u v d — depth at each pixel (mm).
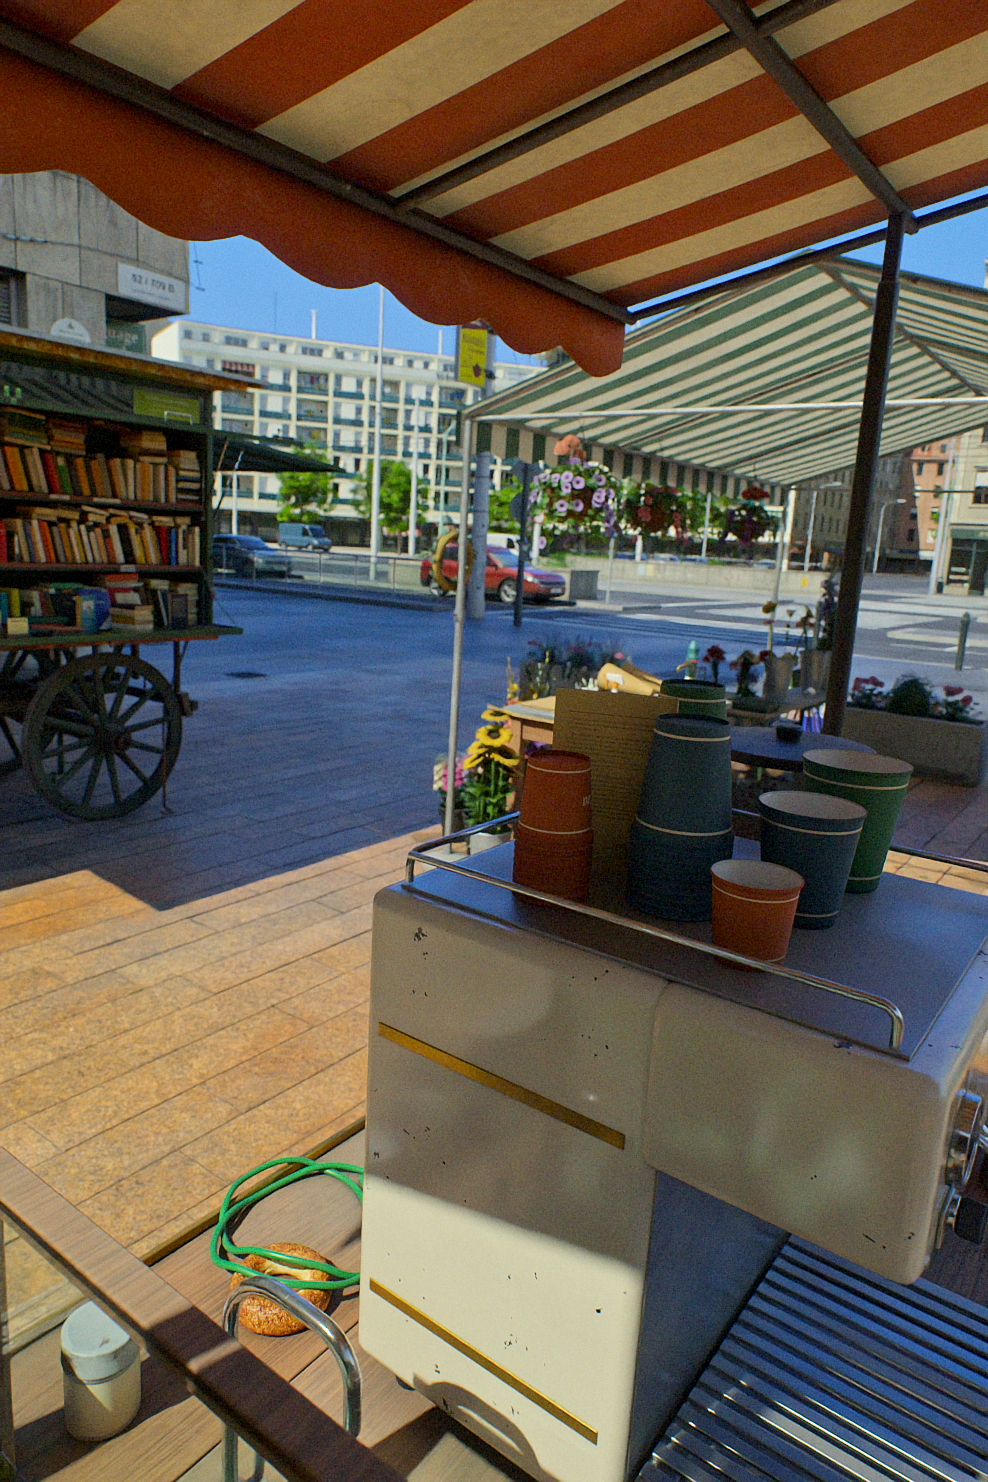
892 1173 542
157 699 5891
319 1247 1011
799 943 701
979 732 7289
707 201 1224
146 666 5425
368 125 989
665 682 925
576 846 740
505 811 4490
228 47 842
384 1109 791
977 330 3786
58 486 4834
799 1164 575
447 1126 750
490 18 833
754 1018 592
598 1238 674
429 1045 750
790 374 4845
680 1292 728
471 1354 763
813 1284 892
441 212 1204
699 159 1115
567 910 739
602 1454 696
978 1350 828
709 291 1510
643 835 736
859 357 4723
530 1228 711
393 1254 806
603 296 1551
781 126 1058
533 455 4967
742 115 1031
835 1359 809
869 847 799
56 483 4823
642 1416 703
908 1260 544
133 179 886
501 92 953
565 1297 699
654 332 3848
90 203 10150
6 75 788
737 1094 595
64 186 9907
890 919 759
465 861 838
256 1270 952
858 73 974
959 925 754
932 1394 780
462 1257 757
